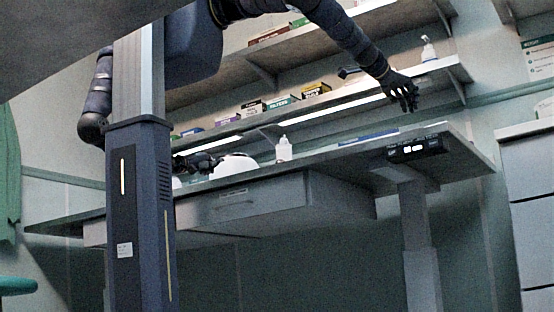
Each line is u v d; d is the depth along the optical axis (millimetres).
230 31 3026
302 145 2635
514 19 2062
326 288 2444
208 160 1896
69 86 2965
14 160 2461
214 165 1914
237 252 2737
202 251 2862
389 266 2303
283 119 2461
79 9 673
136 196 1244
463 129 2230
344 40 1350
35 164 2665
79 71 3050
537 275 1397
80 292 2731
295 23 2443
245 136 2685
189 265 2894
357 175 1871
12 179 2430
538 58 2089
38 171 2664
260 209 1766
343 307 2382
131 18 714
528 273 1412
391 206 2348
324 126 2597
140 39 1360
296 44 2487
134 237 1222
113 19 710
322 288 2455
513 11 2086
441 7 2237
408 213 1826
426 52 2203
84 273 2785
